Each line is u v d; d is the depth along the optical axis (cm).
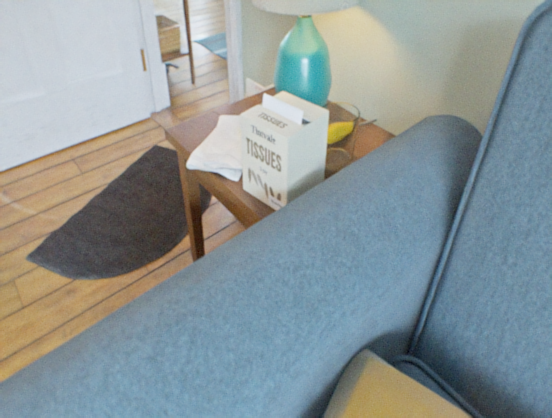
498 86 76.0
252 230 54.2
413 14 85.1
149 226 157.4
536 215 50.4
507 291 54.5
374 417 43.9
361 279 51.3
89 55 194.5
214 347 41.0
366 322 52.9
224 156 80.8
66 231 155.7
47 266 142.2
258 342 43.0
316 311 47.1
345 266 51.0
